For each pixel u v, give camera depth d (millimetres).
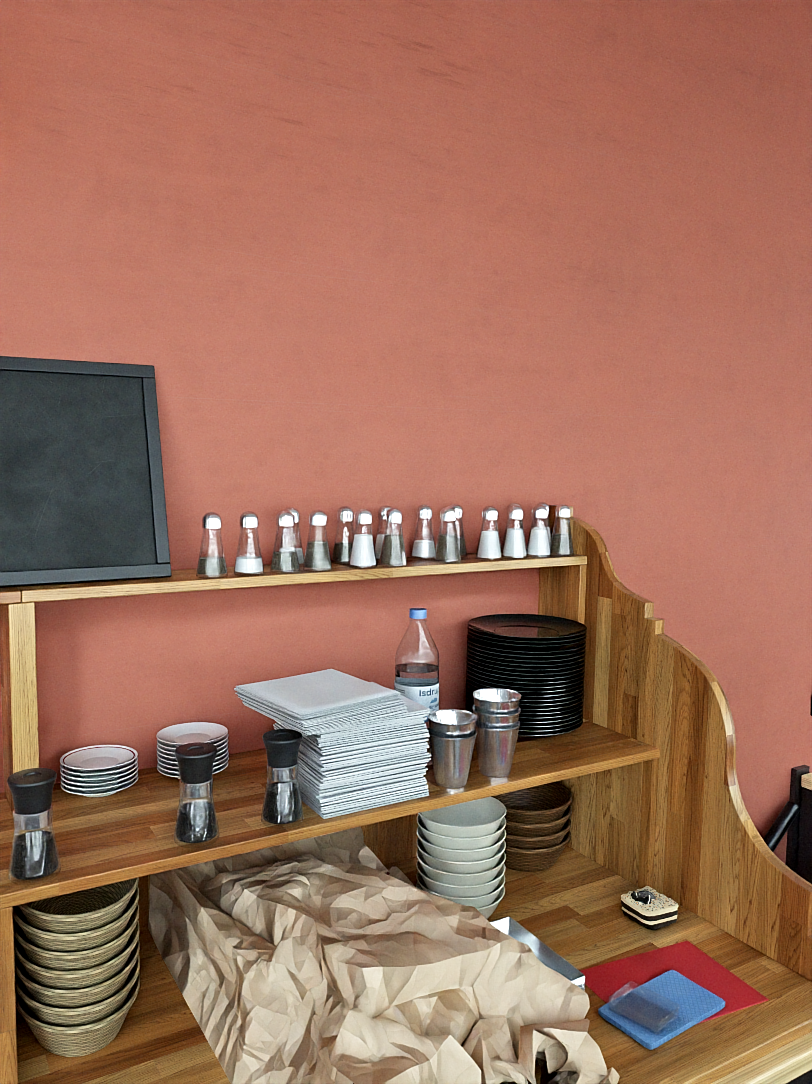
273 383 1591
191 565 1546
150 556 1417
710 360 2164
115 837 1262
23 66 1338
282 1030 1148
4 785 1412
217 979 1301
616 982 1408
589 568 1833
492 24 1754
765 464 2307
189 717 1570
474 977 1115
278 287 1578
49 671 1441
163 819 1326
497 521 1878
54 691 1448
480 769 1535
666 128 2017
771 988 1402
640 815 1708
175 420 1507
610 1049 1252
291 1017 1146
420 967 1055
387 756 1396
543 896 1681
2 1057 1115
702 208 2100
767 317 2255
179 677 1554
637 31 1946
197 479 1536
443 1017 1073
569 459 1964
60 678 1451
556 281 1897
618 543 2065
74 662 1460
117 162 1419
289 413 1612
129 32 1410
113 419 1423
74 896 1330
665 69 1998
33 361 1370
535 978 1104
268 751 1301
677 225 2063
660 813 1688
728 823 1550
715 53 2073
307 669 1681
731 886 1550
